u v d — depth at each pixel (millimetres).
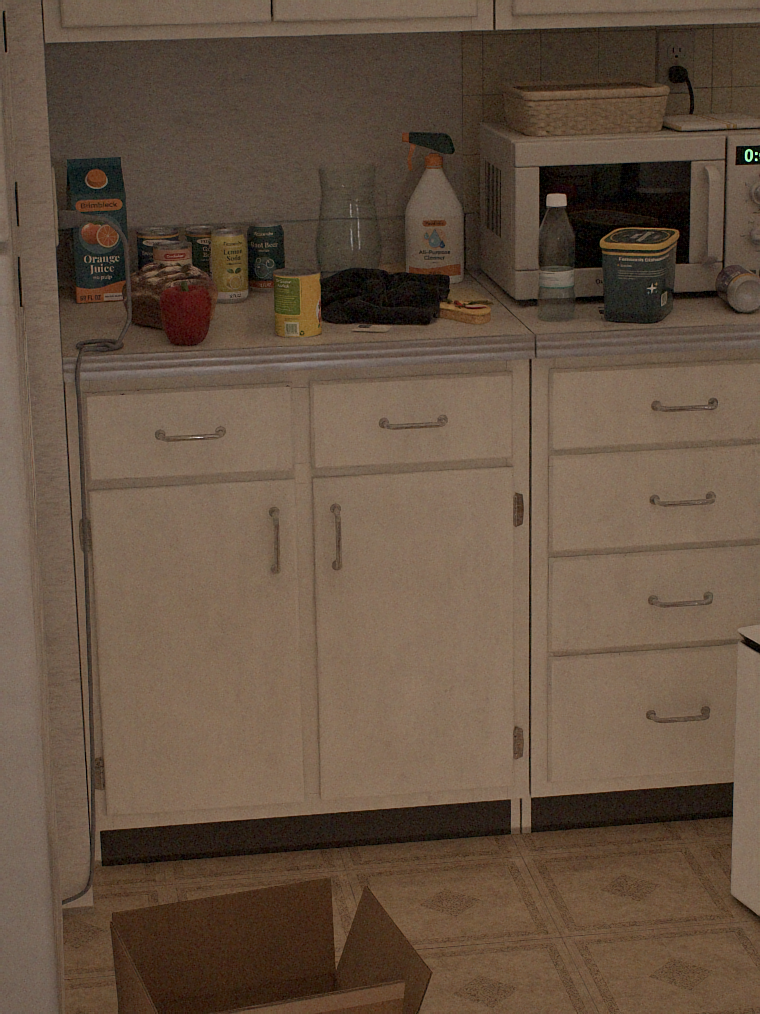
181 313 3500
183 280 3523
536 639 3749
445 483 3638
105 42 3965
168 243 3888
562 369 3621
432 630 3704
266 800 3743
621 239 3649
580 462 3662
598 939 3537
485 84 4079
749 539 3749
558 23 3764
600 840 3893
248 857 3851
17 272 2878
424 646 3710
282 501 3605
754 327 3619
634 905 3649
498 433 3628
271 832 3855
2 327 2556
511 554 3689
